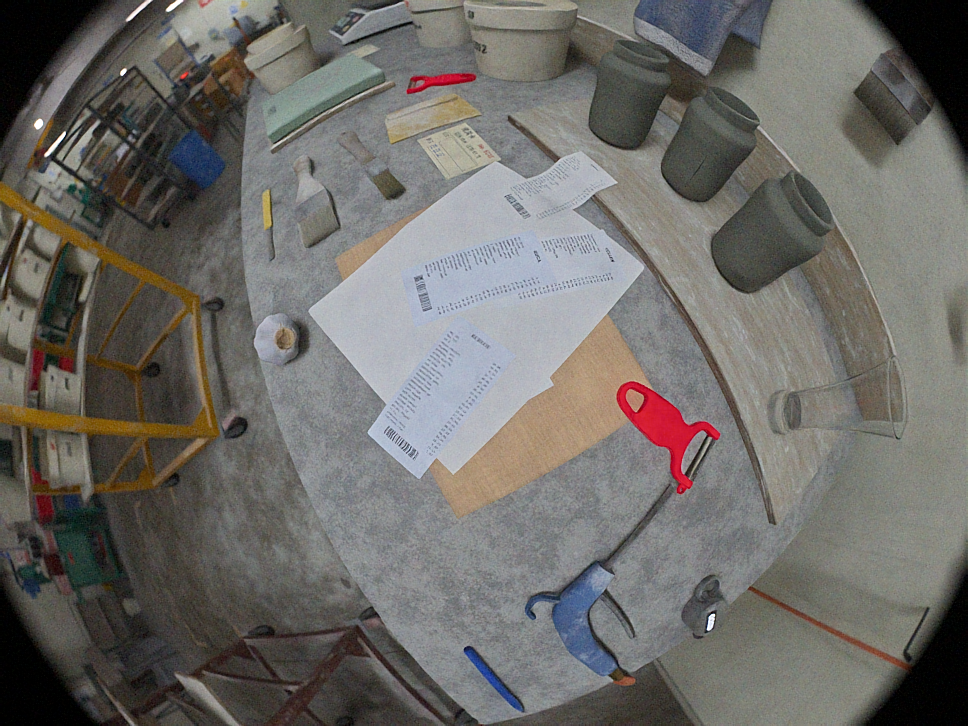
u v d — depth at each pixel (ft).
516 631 0.681
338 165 1.076
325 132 1.158
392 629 0.700
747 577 0.623
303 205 0.986
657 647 0.609
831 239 0.589
